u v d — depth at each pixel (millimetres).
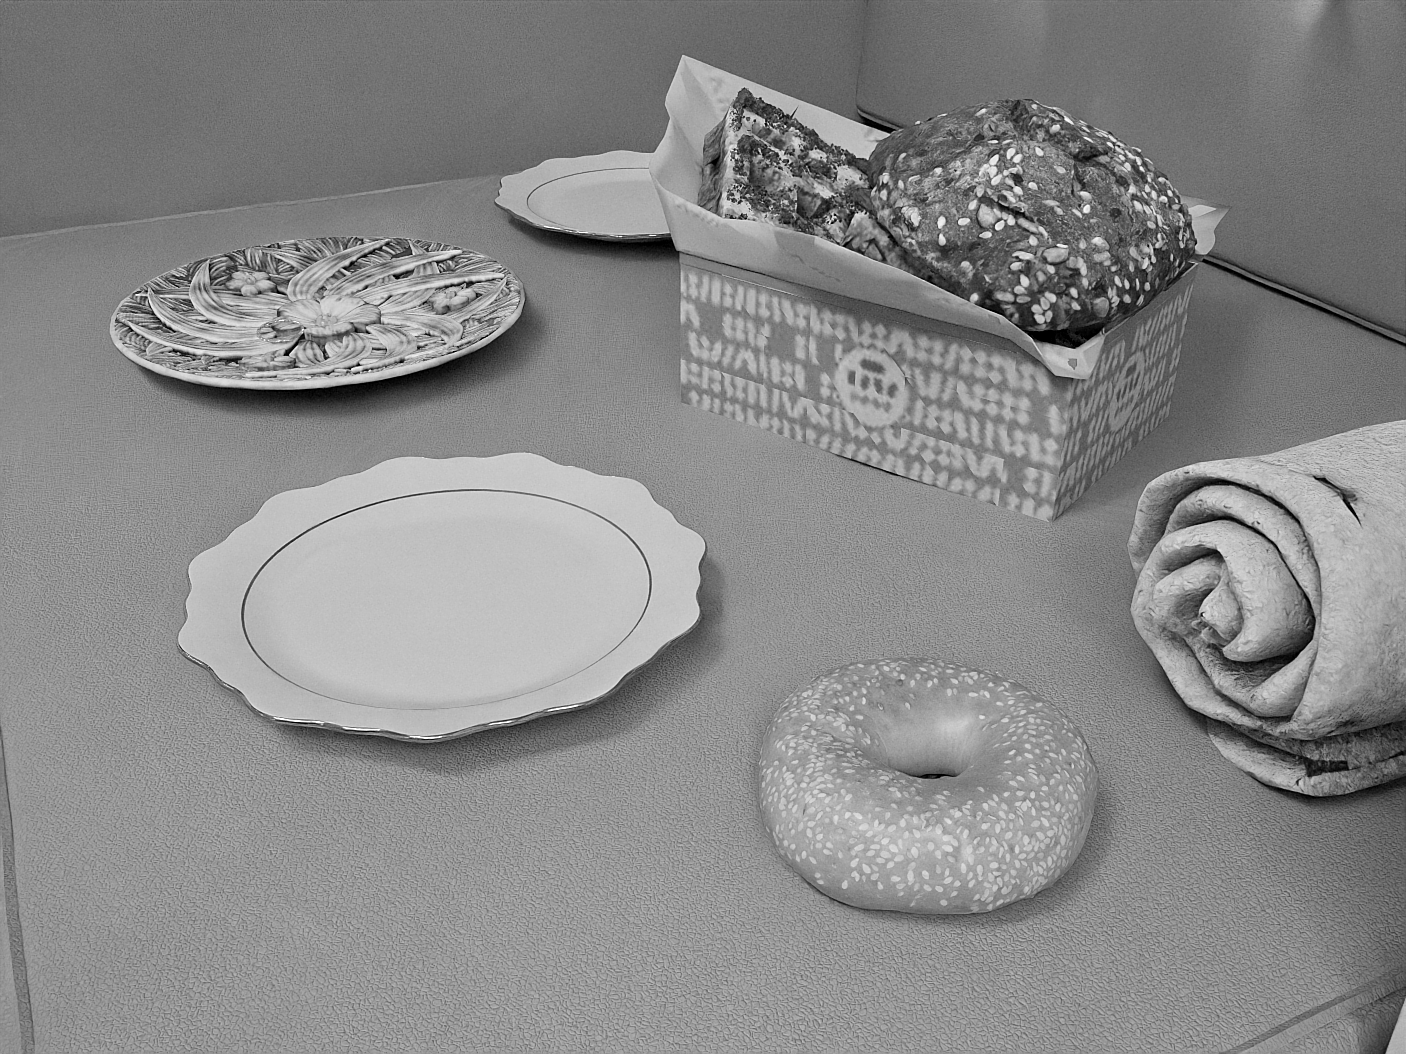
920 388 504
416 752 379
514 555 458
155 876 341
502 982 311
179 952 320
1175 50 712
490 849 348
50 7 737
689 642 426
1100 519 495
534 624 423
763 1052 297
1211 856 349
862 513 498
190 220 789
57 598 450
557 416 566
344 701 382
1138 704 402
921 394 505
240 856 345
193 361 578
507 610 430
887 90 941
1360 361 618
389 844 348
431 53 835
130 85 770
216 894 334
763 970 315
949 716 363
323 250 691
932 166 486
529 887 336
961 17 858
